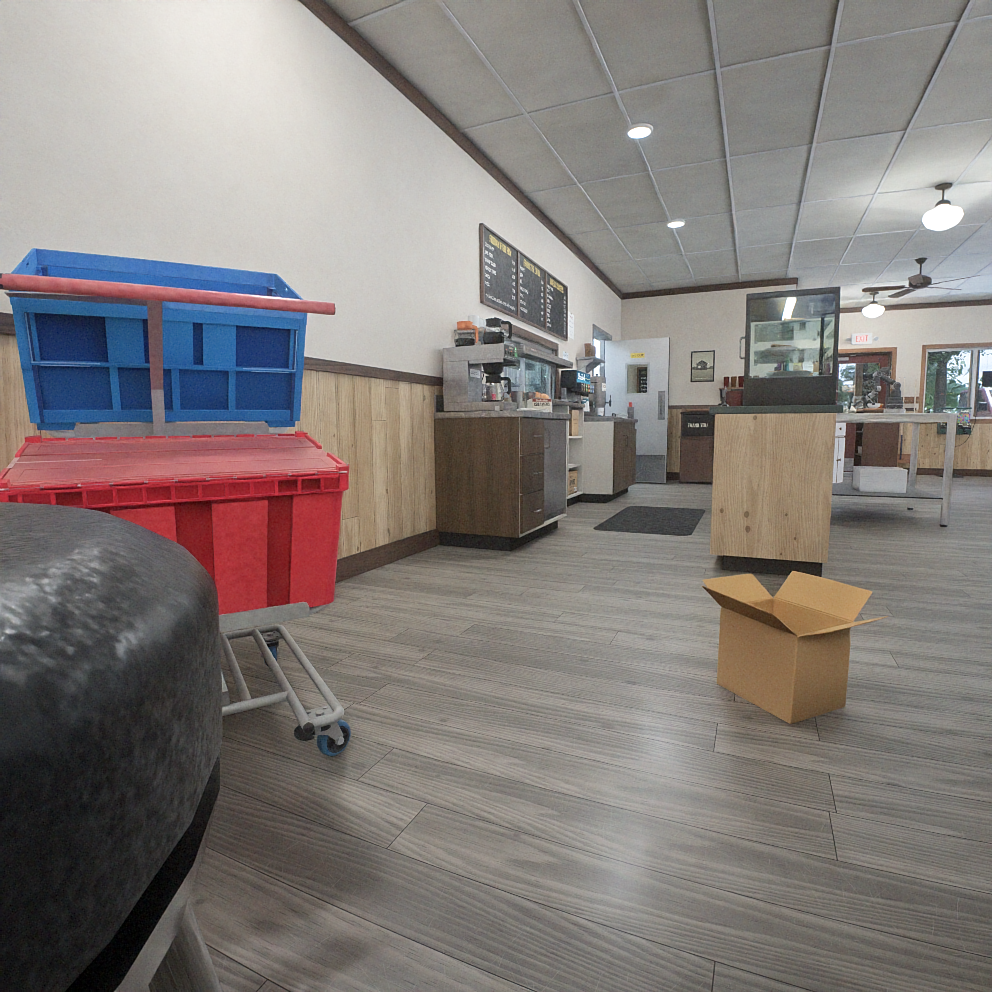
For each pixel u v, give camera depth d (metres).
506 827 1.109
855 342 9.563
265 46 2.349
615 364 8.170
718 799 1.182
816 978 0.768
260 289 1.638
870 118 3.641
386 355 3.278
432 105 3.551
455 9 2.707
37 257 1.351
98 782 0.104
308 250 2.666
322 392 2.807
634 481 6.972
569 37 2.921
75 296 1.068
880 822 1.088
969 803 1.129
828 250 6.501
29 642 0.105
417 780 1.266
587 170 4.522
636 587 2.818
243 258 2.327
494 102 3.542
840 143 3.996
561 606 2.528
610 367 8.206
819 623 1.633
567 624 2.293
